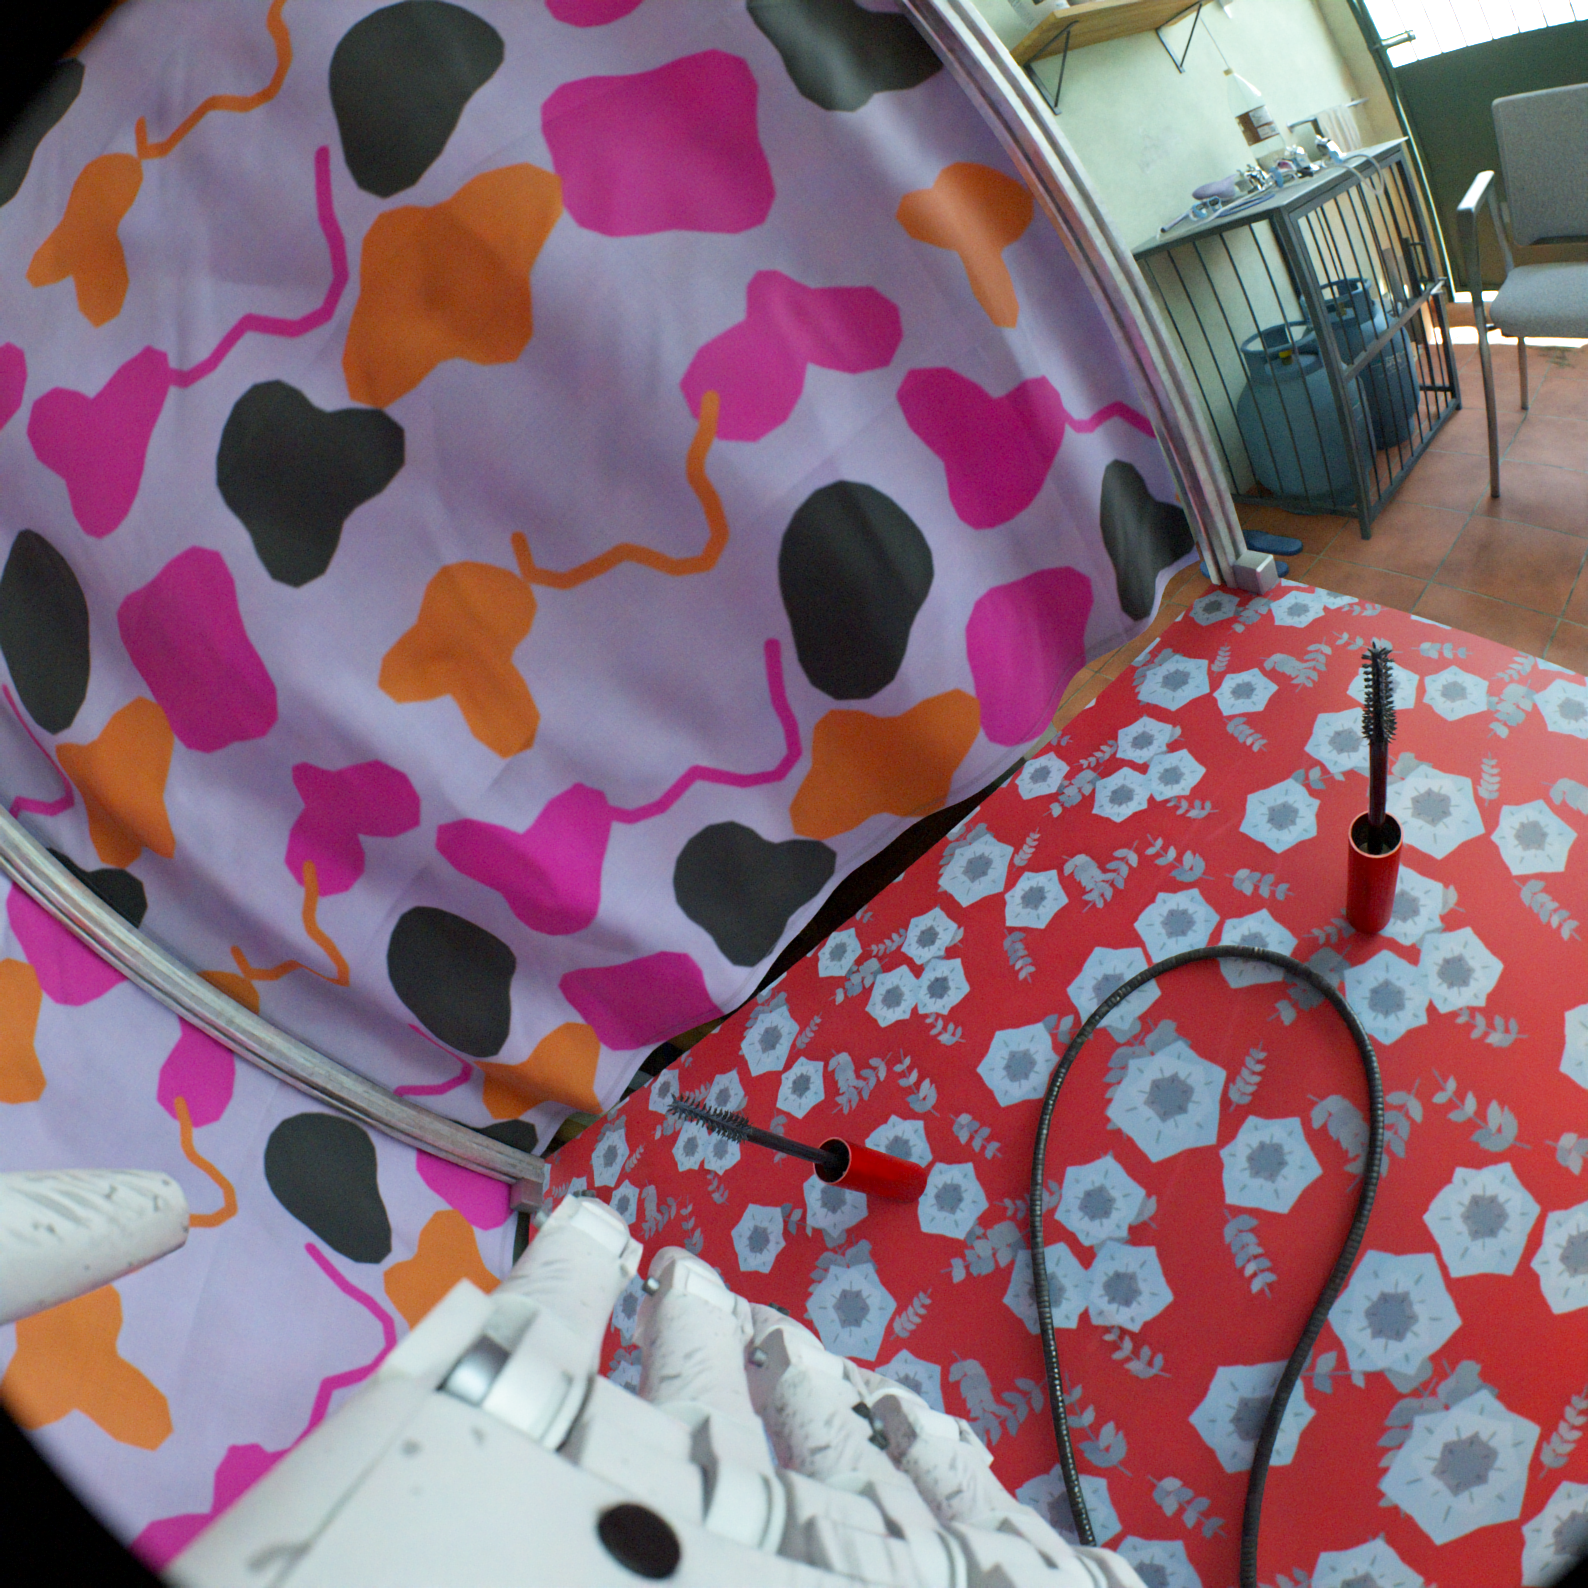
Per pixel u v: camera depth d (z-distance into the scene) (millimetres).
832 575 252
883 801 335
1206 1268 124
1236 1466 77
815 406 223
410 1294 208
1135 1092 177
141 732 168
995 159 195
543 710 250
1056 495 277
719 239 184
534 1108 348
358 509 185
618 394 194
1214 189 924
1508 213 531
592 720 261
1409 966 139
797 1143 165
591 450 207
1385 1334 79
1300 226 1135
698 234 179
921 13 132
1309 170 739
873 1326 166
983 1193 184
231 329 127
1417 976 135
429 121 114
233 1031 207
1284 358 1060
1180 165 984
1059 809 286
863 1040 266
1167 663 300
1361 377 1059
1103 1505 86
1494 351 1043
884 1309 169
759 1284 202
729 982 328
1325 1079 138
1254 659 261
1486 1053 106
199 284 110
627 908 289
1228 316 1219
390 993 258
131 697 162
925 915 296
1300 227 1137
